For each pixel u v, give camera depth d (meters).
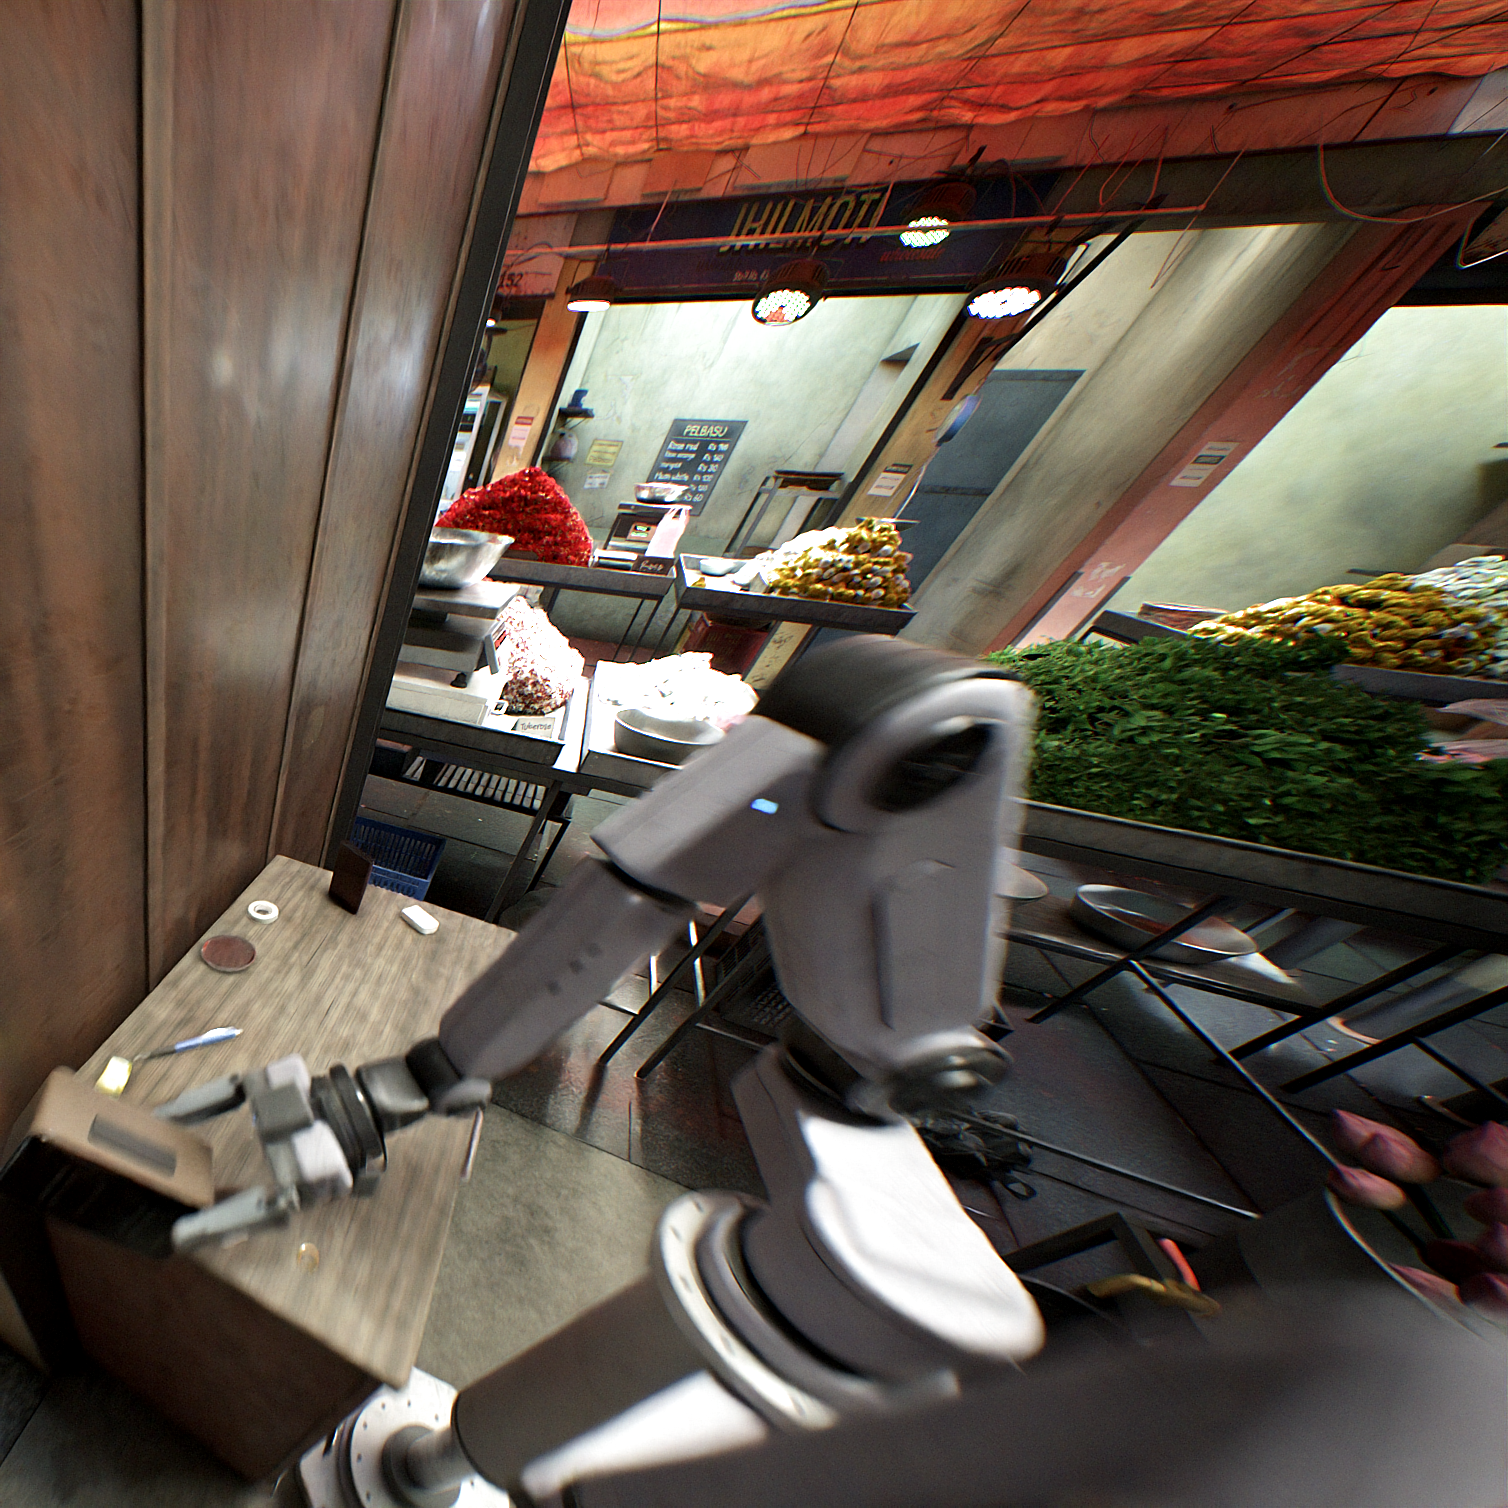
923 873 0.273
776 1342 0.367
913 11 1.998
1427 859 0.928
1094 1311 1.088
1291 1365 0.100
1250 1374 0.109
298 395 0.587
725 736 0.269
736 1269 0.396
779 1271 0.371
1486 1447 0.064
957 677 0.214
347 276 0.583
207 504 0.524
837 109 2.643
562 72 2.461
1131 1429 0.133
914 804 0.239
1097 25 2.019
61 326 0.340
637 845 0.282
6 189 0.288
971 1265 0.328
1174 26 2.055
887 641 0.241
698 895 0.284
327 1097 0.408
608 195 3.371
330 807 1.369
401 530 1.027
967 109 2.598
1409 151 2.507
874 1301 0.327
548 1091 1.739
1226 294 3.283
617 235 3.609
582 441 5.439
